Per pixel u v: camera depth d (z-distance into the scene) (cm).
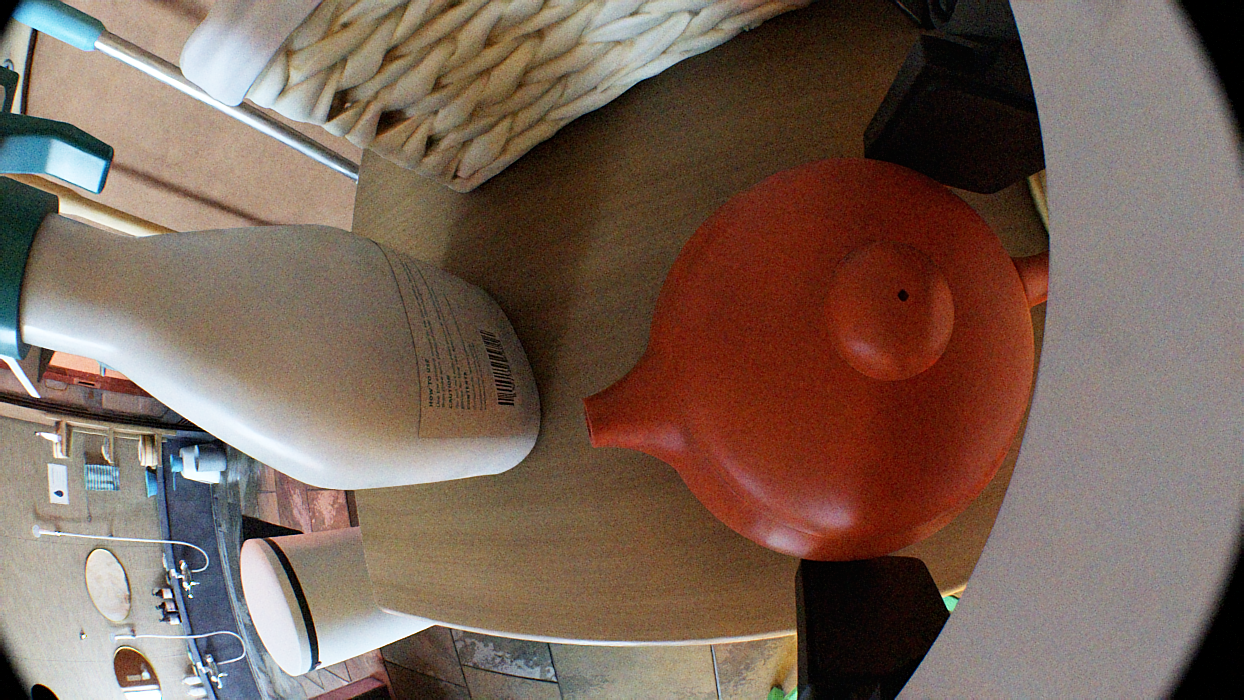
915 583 5.9
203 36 5.2
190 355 5.3
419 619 15.8
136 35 12.2
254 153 33.8
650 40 12.7
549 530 13.9
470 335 12.5
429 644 105.9
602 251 14.9
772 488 5.3
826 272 5.2
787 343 5.3
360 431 8.0
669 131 14.7
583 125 16.4
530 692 89.2
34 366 28.3
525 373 14.5
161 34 14.2
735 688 70.0
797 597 6.8
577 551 13.3
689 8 11.6
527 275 16.1
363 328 8.7
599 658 84.4
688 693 73.8
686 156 14.2
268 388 6.5
